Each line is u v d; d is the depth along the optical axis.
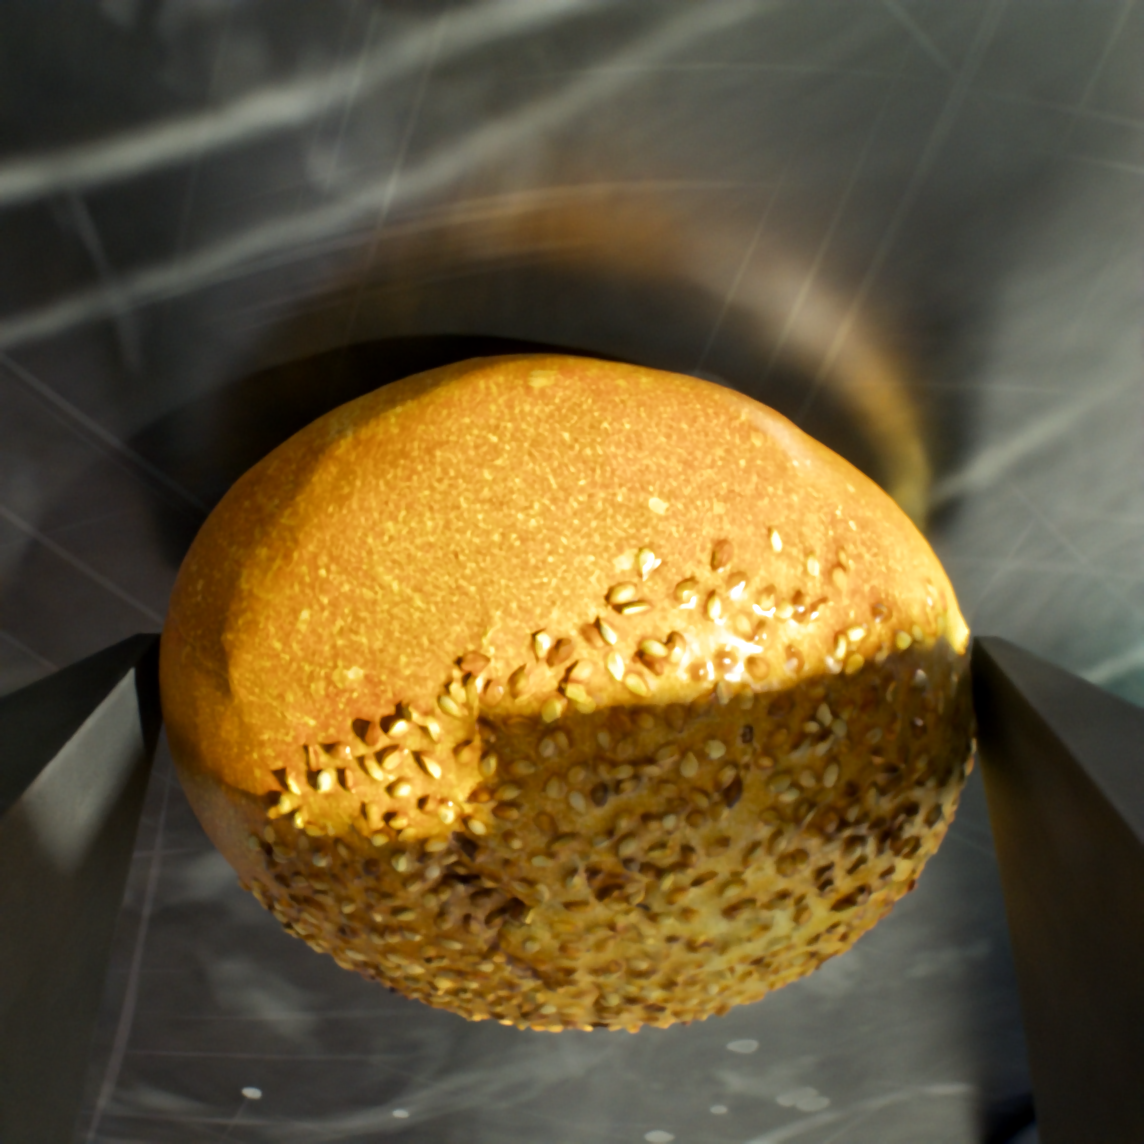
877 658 0.115
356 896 0.123
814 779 0.113
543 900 0.118
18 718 0.120
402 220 0.118
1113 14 0.100
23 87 0.110
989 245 0.116
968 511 0.136
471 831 0.115
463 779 0.113
